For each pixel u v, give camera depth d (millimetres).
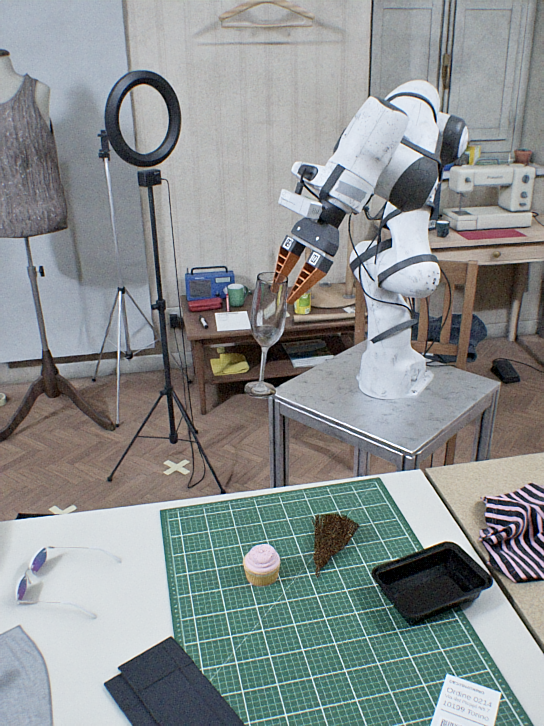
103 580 1117
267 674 940
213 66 2957
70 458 2788
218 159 3136
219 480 2633
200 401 3070
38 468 2724
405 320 1661
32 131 2435
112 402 3219
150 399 3241
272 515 1262
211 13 2863
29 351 3297
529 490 1301
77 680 937
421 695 903
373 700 898
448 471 1385
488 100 3523
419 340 2402
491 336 3831
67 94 2870
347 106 3141
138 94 2948
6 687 919
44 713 887
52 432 2977
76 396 2963
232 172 3174
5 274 3150
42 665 959
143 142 3040
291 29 2950
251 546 1185
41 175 2531
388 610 1044
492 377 3389
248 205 3256
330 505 1286
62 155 2975
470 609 1045
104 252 3193
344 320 3007
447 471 1385
